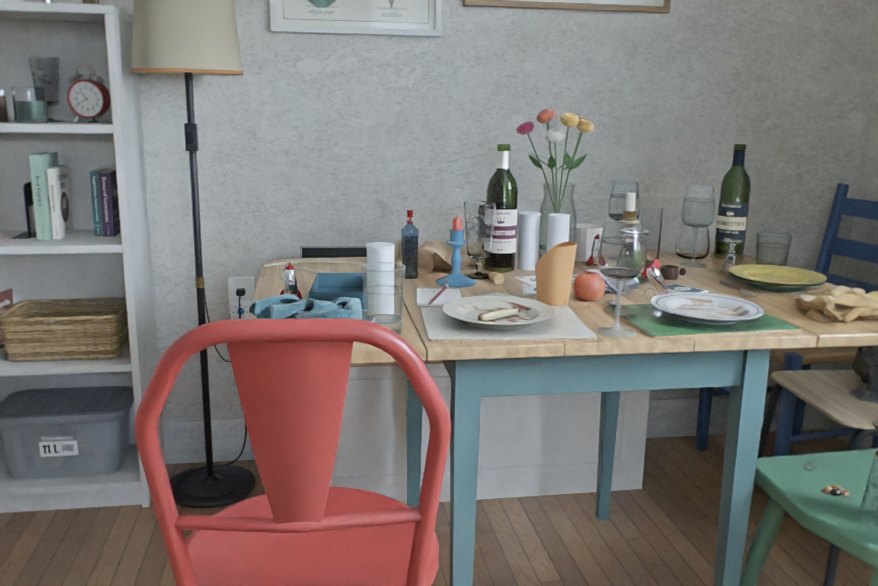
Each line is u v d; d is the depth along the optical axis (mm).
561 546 2141
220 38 2056
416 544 1104
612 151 2586
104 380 2480
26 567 2006
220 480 2424
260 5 2316
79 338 2208
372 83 2417
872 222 2686
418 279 1827
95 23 2244
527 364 1419
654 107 2575
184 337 932
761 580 2003
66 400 2352
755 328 1447
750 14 2555
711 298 1591
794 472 1564
